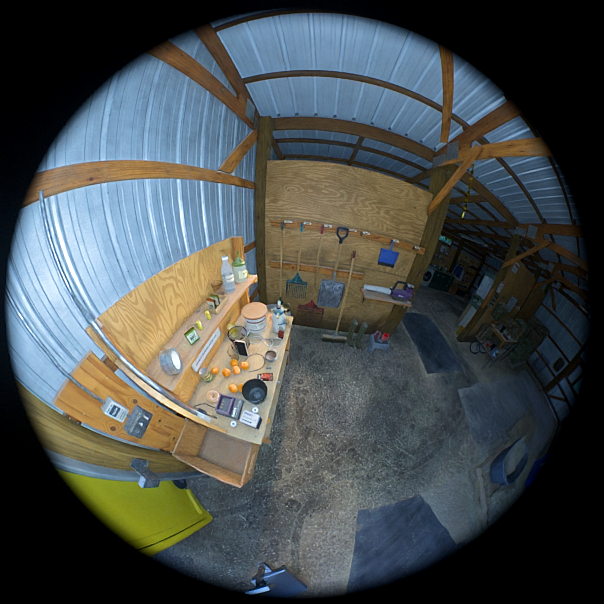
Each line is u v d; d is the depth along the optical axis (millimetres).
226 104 441
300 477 823
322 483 769
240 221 1403
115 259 329
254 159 1227
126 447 203
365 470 841
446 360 1945
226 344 1111
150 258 531
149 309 442
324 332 2502
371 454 978
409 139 823
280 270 1936
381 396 1560
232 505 488
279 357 1074
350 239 1647
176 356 471
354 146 1393
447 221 2820
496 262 3007
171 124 259
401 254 1620
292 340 2306
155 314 477
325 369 1913
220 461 618
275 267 1948
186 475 394
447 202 1057
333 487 727
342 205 1429
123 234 338
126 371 259
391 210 1342
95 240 210
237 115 620
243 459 671
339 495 650
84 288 201
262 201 1504
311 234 1686
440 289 4788
